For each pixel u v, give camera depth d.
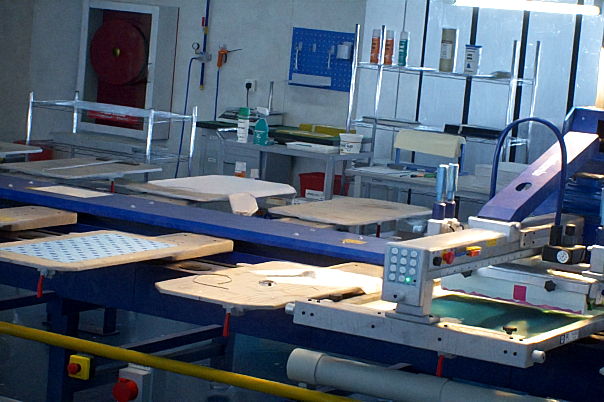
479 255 5.469
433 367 6.138
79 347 5.900
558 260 5.765
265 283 5.991
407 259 5.150
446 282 6.009
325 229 7.318
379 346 6.239
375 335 5.293
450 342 5.169
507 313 5.843
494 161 5.803
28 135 11.439
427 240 5.306
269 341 9.245
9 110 13.912
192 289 5.810
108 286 6.818
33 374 8.062
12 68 13.871
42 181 8.514
